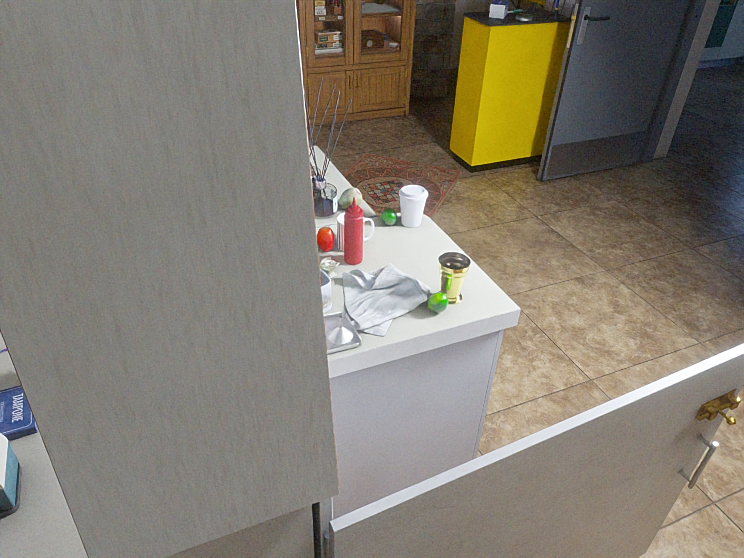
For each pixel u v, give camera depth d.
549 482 1.065
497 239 3.296
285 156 0.552
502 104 3.770
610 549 1.481
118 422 0.594
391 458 1.731
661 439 1.210
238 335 0.609
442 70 5.120
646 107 3.930
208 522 0.695
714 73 6.270
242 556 0.815
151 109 0.488
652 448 1.215
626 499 1.320
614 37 3.492
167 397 0.605
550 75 3.797
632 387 2.381
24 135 0.459
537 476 1.026
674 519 1.899
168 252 0.543
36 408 0.553
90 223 0.505
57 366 0.545
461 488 0.918
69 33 0.444
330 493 0.759
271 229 0.576
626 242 3.319
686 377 1.093
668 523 1.886
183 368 0.599
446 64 5.101
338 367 1.386
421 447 1.764
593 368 2.464
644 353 2.553
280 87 0.524
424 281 1.633
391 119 4.790
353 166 4.014
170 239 0.539
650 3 3.460
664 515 1.537
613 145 4.003
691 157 4.363
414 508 0.883
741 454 2.123
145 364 0.580
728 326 2.728
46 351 0.535
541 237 3.331
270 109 0.528
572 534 1.283
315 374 0.670
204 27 0.480
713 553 1.808
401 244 1.788
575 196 3.769
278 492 0.721
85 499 0.614
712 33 4.029
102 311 0.541
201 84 0.496
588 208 3.639
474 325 1.507
